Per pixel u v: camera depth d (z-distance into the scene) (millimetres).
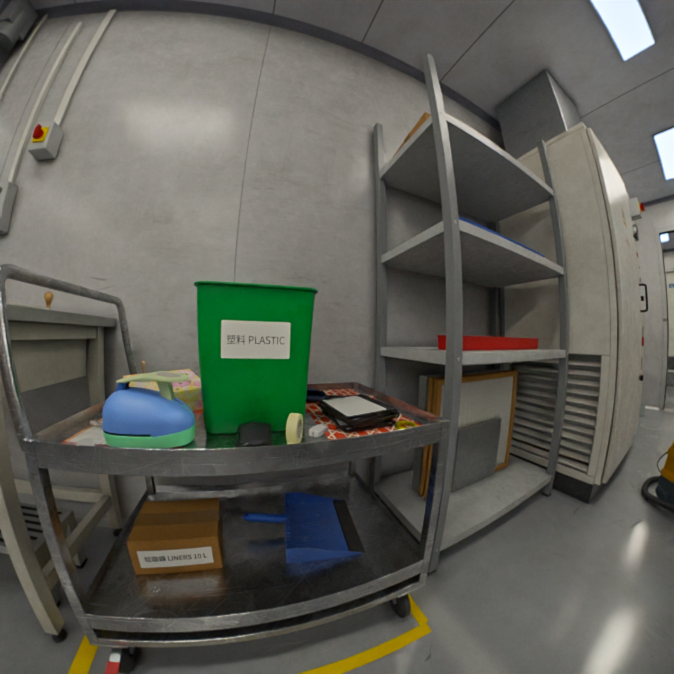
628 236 868
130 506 718
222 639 319
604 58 662
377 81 1103
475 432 937
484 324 1329
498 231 1348
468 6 715
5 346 224
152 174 756
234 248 873
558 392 922
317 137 983
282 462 373
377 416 515
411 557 516
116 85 664
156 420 348
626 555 434
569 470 879
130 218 735
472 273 1067
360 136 1058
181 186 797
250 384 465
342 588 434
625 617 260
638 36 431
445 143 635
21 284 579
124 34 639
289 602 393
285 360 486
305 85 961
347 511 717
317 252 983
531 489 823
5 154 499
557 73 899
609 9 410
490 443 978
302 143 959
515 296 1257
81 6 502
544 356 818
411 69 1168
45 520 229
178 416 375
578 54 724
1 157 493
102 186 687
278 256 930
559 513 761
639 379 935
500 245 713
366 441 423
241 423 462
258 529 613
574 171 848
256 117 888
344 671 347
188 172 804
